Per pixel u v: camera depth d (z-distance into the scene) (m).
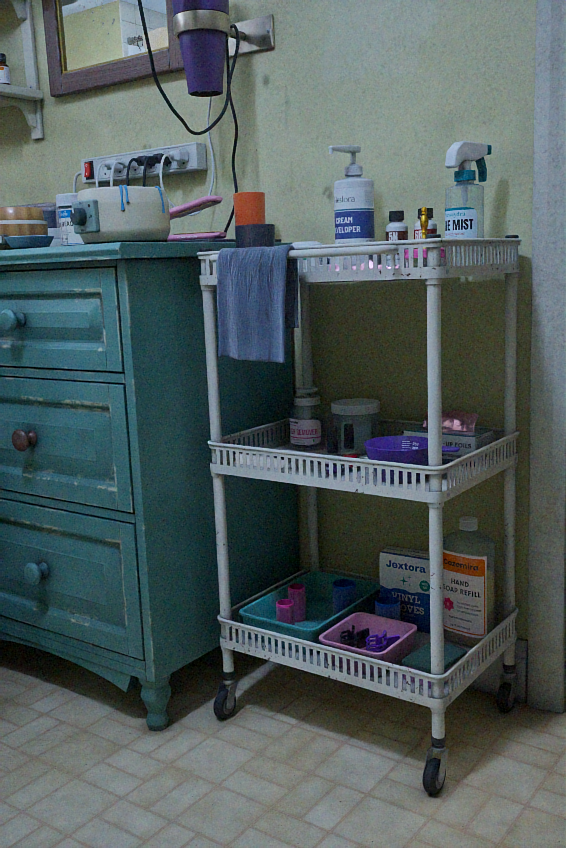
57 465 1.501
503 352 1.455
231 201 1.737
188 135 1.773
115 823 1.244
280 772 1.350
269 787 1.312
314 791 1.298
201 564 1.516
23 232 1.538
